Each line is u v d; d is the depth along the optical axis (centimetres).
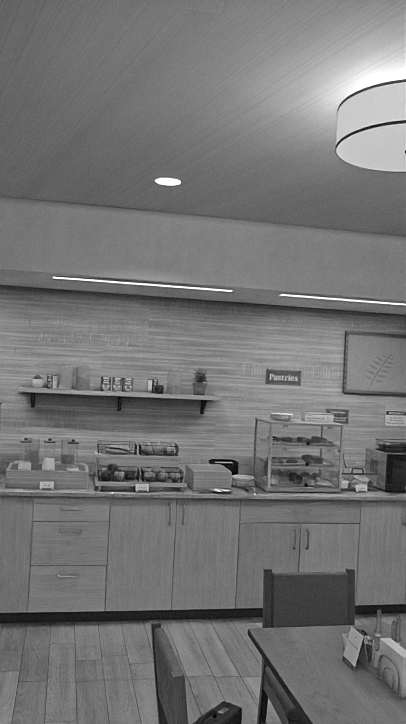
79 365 498.8
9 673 361.1
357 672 219.2
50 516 428.7
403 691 203.0
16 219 403.1
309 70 214.7
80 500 432.6
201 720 257.5
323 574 296.7
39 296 493.1
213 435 519.2
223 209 407.2
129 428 506.1
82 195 390.5
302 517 463.1
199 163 318.7
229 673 375.9
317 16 181.7
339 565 468.5
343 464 540.8
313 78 220.4
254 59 209.2
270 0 175.0
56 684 351.7
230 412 522.0
